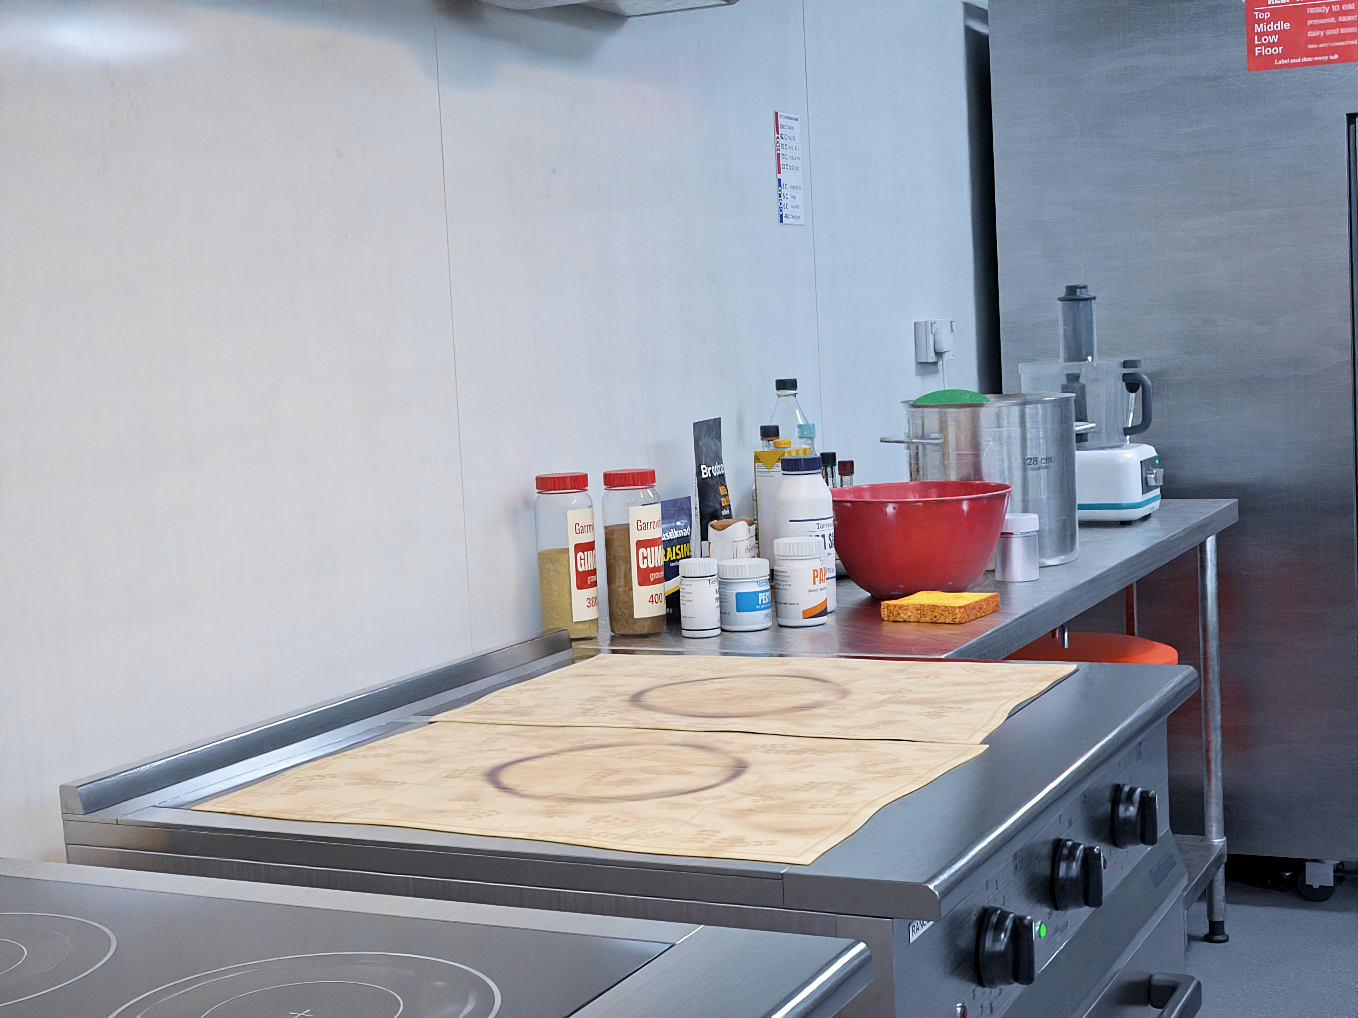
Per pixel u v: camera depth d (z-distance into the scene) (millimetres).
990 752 1858
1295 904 4321
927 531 2788
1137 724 1987
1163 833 2248
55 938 1415
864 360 3846
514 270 2678
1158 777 2227
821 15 3662
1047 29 4313
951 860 1502
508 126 2666
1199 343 4241
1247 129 4153
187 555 2082
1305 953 3996
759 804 1702
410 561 2452
